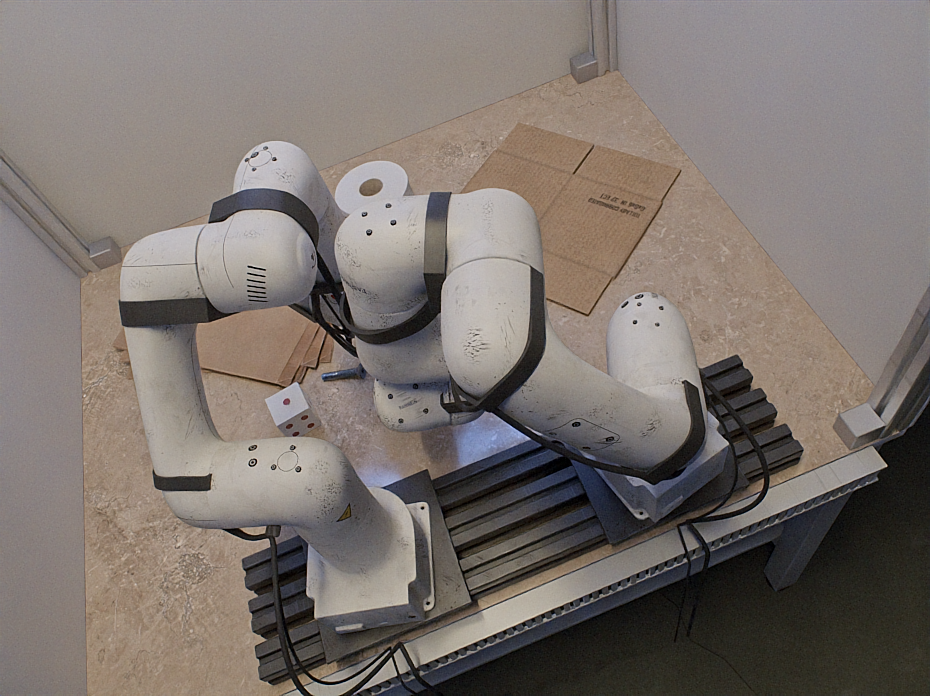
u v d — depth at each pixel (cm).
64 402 110.0
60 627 89.3
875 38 70.0
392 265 55.0
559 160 124.8
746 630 145.3
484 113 136.5
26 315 109.0
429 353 65.1
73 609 93.1
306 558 89.0
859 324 91.2
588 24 130.8
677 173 118.4
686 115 115.8
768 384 95.9
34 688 81.0
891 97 70.9
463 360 49.9
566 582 86.8
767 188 100.2
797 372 96.1
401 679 79.2
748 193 105.9
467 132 134.4
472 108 136.9
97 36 105.3
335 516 66.6
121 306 62.5
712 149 111.6
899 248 78.3
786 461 87.1
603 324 105.7
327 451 65.6
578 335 105.5
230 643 89.6
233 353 113.3
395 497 83.2
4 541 85.4
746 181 105.2
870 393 92.7
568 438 56.2
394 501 83.0
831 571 148.5
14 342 103.2
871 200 79.8
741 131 101.1
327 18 114.7
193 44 110.7
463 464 97.4
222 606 92.4
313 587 79.1
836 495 90.2
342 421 104.5
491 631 85.2
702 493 84.8
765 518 86.8
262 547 95.9
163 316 62.0
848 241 86.7
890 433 88.6
